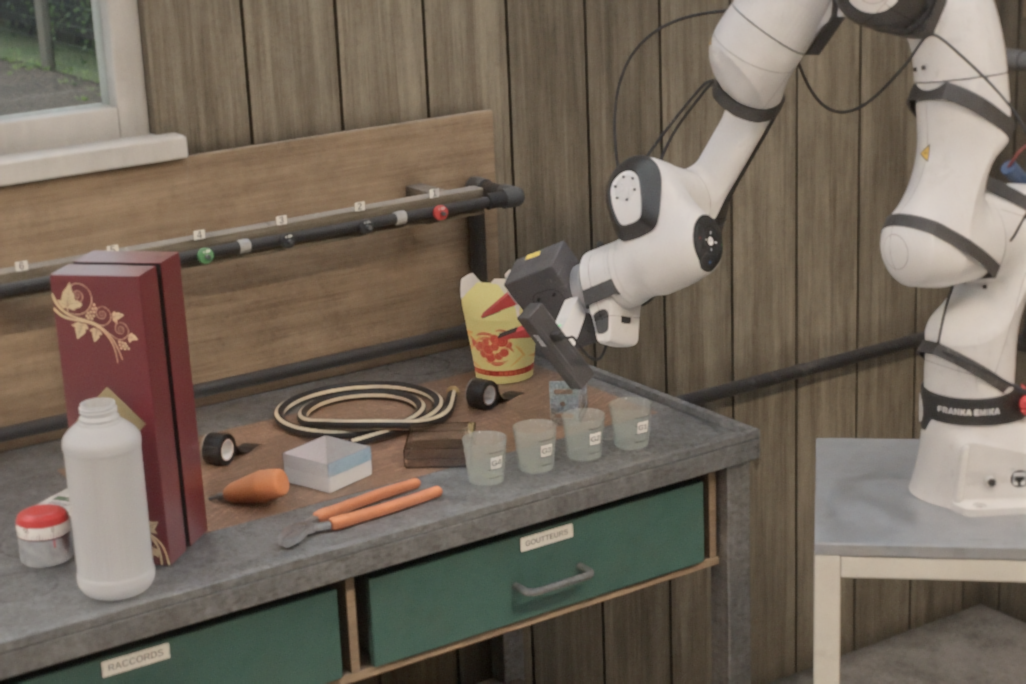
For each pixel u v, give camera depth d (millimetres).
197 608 2165
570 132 3113
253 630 2237
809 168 3422
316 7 2809
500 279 2917
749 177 3348
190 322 2781
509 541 2421
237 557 2269
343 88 2863
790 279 3455
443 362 2986
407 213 2790
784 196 3404
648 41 3161
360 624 2377
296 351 2891
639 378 3308
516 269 2540
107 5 2653
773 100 2423
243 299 2821
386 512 2373
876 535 2333
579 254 3177
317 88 2839
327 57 2837
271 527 2356
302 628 2275
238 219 2788
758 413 3483
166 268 2217
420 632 2374
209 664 2214
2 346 2630
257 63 2776
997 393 2379
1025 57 3416
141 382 2187
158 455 2211
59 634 2076
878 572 2319
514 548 2428
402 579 2341
